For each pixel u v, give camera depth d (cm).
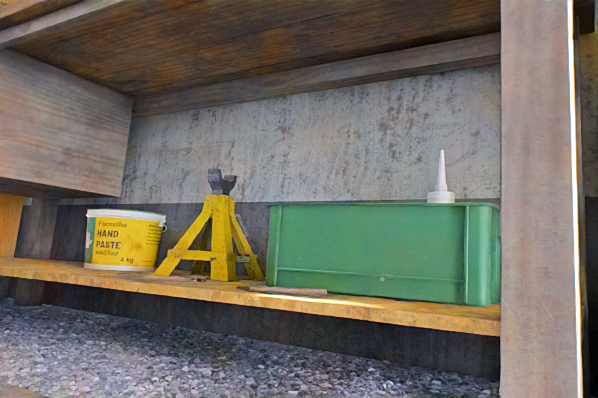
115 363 99.7
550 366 47.4
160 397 78.8
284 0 101.0
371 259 78.2
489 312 61.5
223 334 144.3
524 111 53.2
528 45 54.4
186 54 131.5
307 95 145.1
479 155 115.5
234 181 117.6
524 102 53.4
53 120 144.4
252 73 142.0
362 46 120.2
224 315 145.2
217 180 110.9
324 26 111.3
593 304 98.1
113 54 134.1
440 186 91.7
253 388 87.2
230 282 96.7
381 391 88.6
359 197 129.7
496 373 104.7
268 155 148.4
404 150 125.7
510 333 49.7
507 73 55.0
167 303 158.1
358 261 79.2
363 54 124.7
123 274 85.6
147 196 172.9
